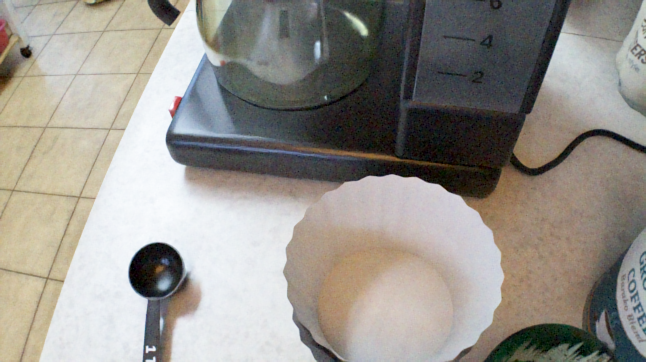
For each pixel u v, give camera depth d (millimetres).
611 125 404
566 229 341
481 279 245
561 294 311
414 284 282
